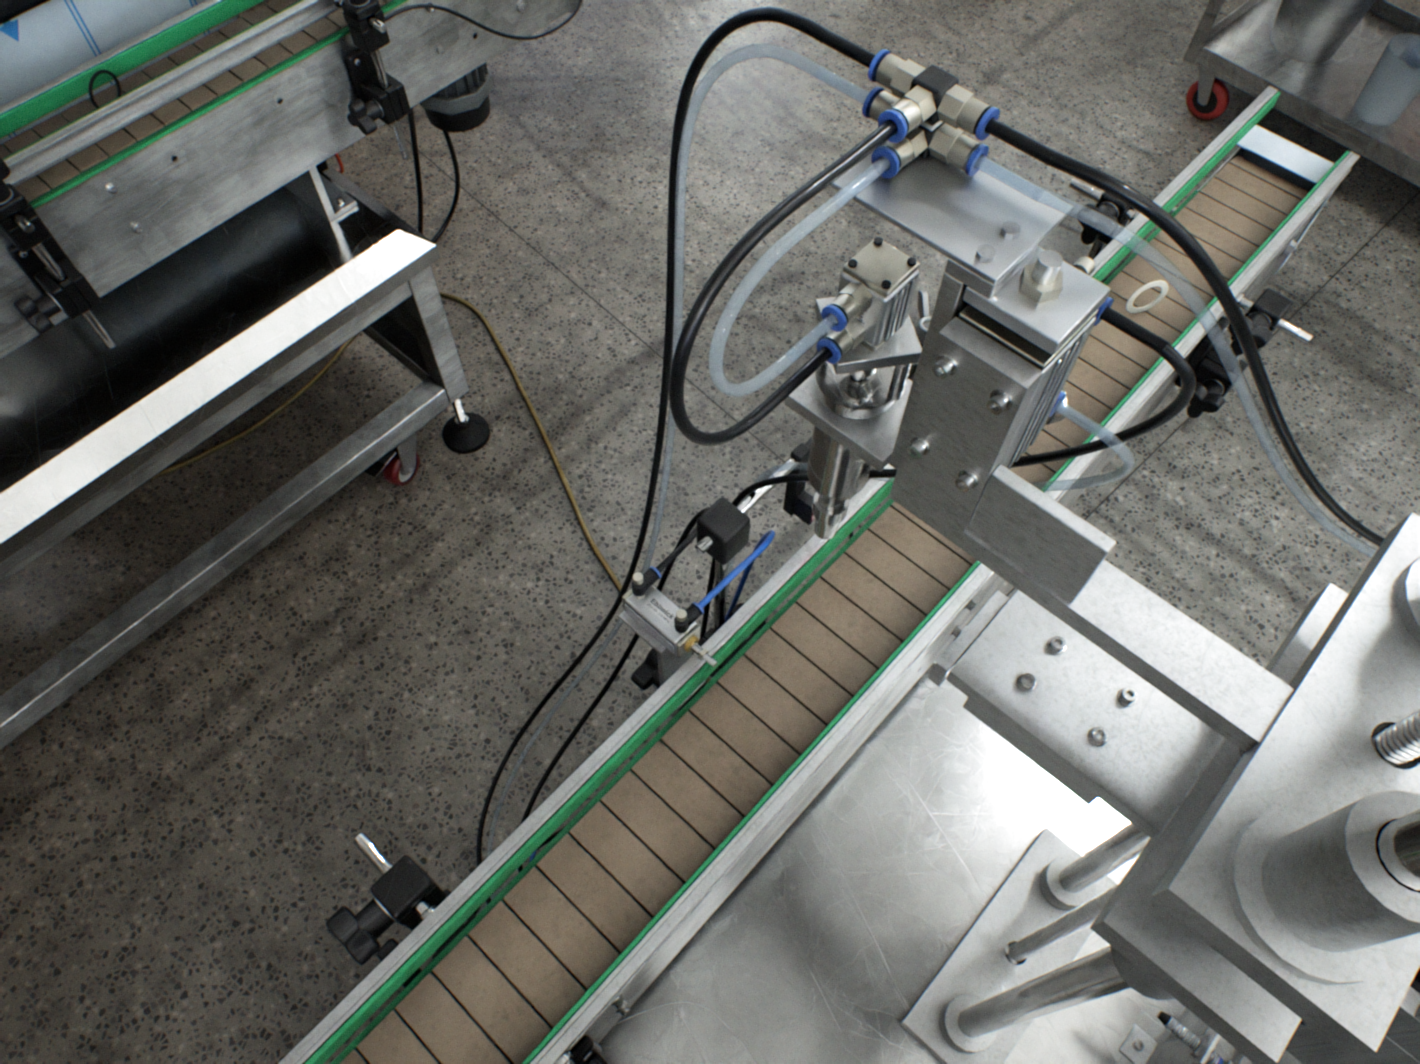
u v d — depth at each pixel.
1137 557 1.832
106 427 1.326
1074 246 2.227
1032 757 0.569
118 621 1.554
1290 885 0.391
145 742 1.643
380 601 1.775
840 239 2.232
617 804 0.888
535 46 2.571
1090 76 2.528
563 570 1.809
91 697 1.681
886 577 1.004
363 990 0.756
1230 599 1.790
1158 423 0.484
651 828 0.878
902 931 1.016
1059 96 2.487
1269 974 0.405
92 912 1.510
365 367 2.040
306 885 1.533
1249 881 0.411
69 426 1.322
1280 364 2.063
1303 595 1.795
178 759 1.629
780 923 1.019
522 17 1.559
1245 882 0.411
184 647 1.728
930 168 0.436
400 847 1.562
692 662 0.891
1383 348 2.087
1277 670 0.549
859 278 0.471
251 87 1.291
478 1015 0.802
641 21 2.627
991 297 0.414
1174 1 2.691
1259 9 2.426
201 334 1.403
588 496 1.889
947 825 1.070
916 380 0.480
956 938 1.013
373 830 1.575
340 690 1.691
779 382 2.028
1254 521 1.872
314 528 1.849
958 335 0.424
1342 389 2.031
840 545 1.840
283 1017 1.441
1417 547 0.500
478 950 0.827
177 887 1.529
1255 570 1.820
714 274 0.375
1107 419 1.068
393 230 1.508
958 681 0.557
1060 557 0.471
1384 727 0.460
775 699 0.939
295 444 1.943
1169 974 0.472
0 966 1.471
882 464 0.534
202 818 1.582
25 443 1.308
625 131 2.408
